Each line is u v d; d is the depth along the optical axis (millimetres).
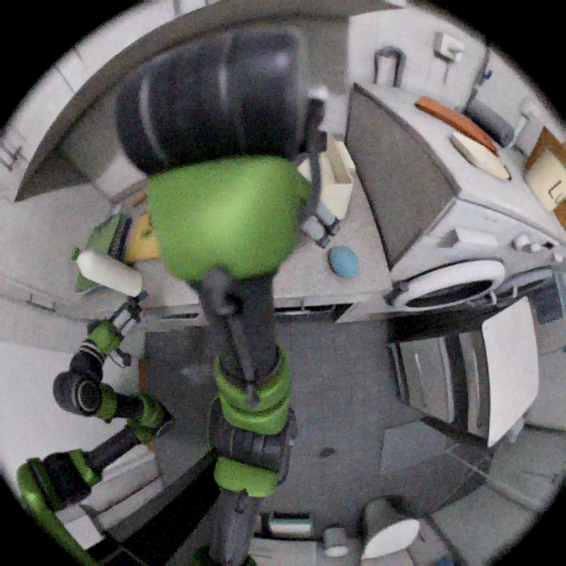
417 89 245
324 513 877
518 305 343
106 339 229
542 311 426
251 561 102
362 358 1196
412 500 783
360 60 206
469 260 341
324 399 1155
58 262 381
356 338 1235
